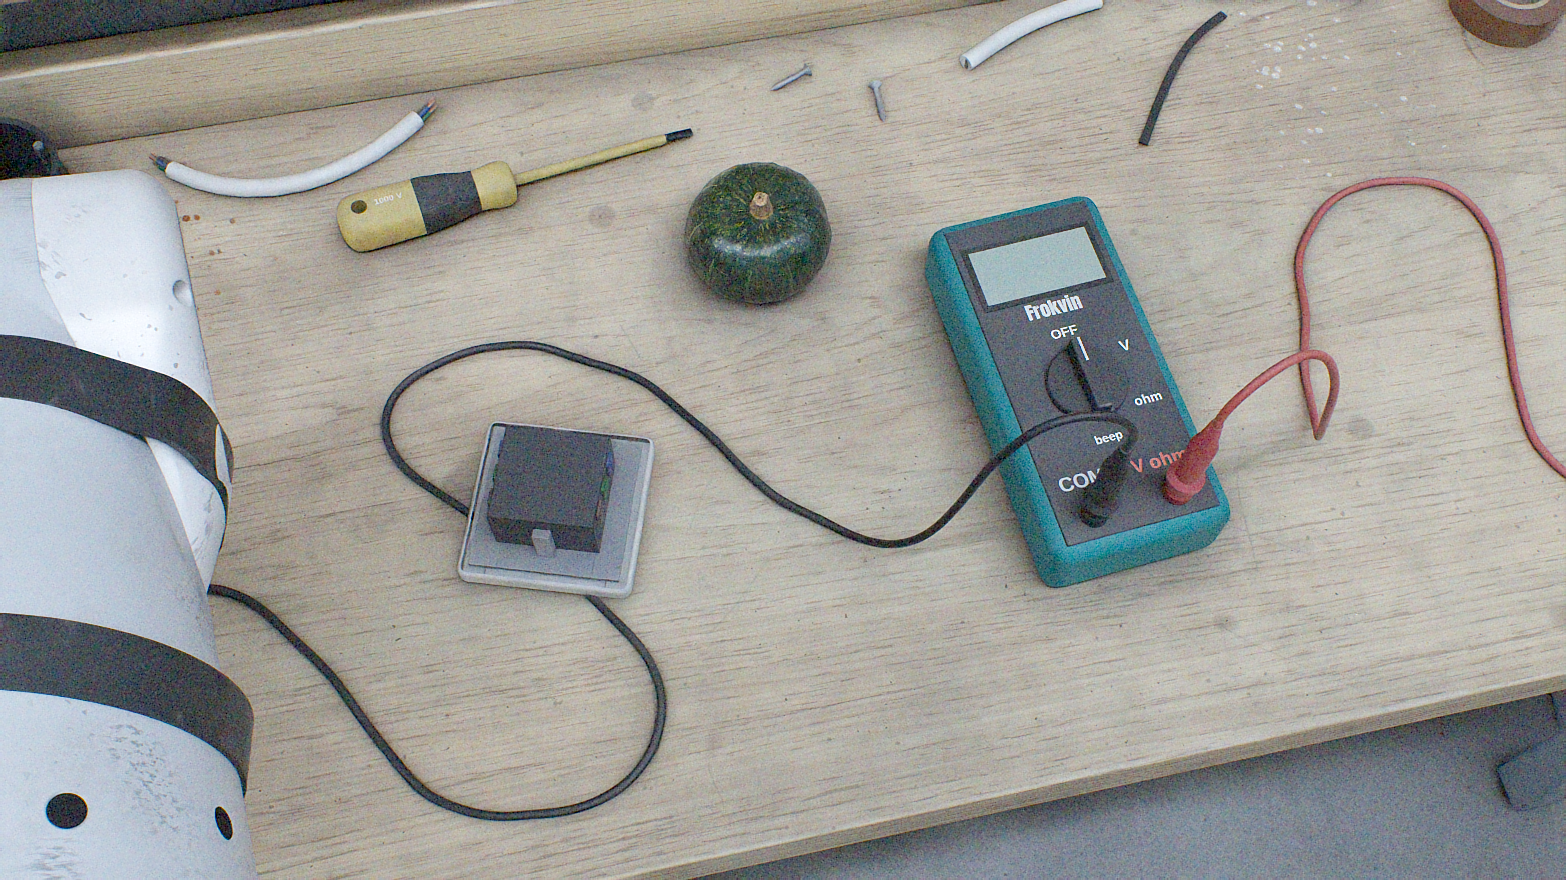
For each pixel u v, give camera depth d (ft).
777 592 2.359
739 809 2.215
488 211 2.650
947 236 2.480
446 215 2.589
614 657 2.310
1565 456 2.485
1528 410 2.521
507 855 2.181
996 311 2.421
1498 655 2.337
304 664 2.296
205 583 1.330
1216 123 2.761
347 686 2.283
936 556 2.390
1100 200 2.684
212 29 2.561
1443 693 2.310
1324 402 2.520
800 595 2.358
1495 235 2.652
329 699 2.274
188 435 1.302
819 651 2.320
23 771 1.052
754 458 2.457
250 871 1.171
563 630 2.327
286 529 2.389
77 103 2.595
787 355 2.539
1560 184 2.717
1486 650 2.341
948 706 2.287
